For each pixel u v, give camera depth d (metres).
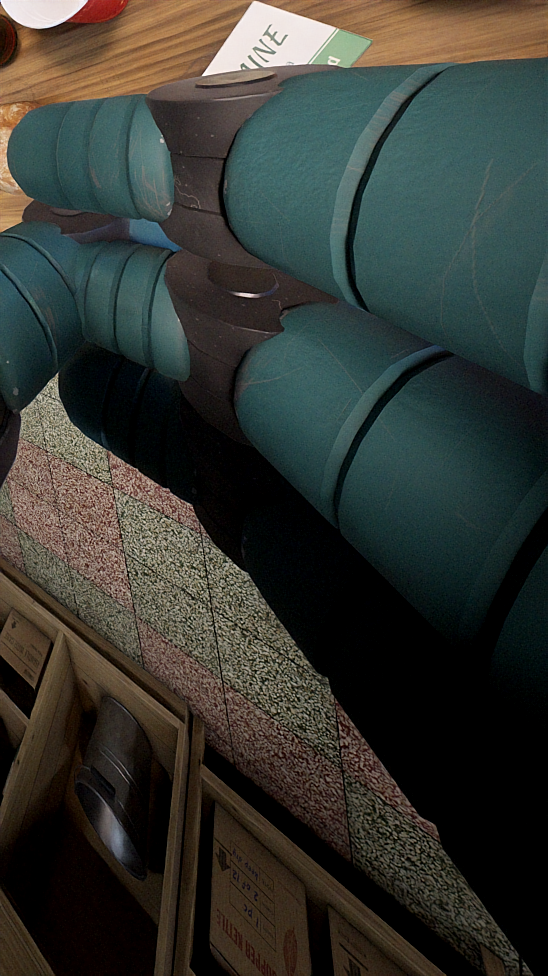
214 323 0.054
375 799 0.942
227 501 0.064
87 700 1.490
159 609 1.268
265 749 1.115
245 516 0.063
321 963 1.022
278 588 0.055
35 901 1.171
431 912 0.911
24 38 0.346
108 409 0.083
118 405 0.082
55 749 1.354
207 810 1.161
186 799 1.124
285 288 0.057
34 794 1.239
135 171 0.055
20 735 1.331
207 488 0.068
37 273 0.074
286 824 1.121
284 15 0.175
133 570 1.308
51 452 1.457
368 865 0.987
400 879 0.942
